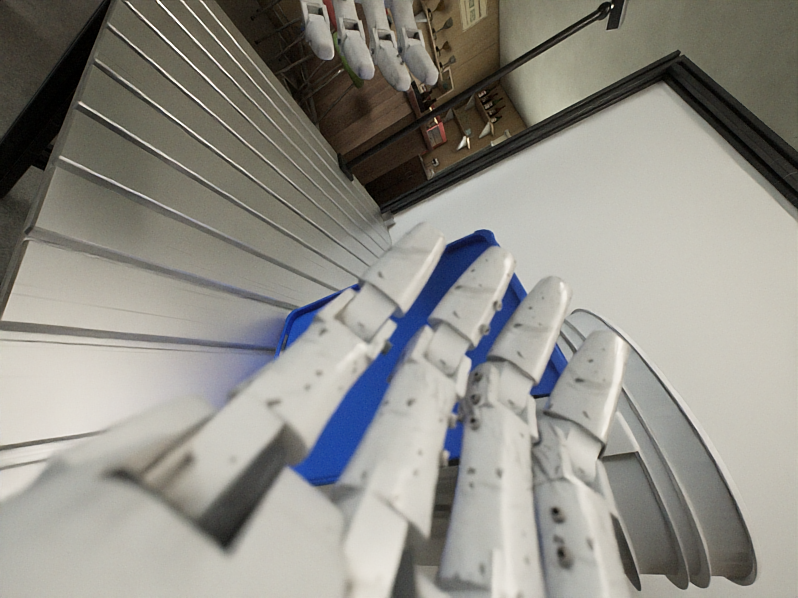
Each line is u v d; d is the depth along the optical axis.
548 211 0.767
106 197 0.192
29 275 0.145
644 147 0.705
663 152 0.683
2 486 0.116
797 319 0.514
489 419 0.053
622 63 1.731
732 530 0.200
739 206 0.593
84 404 0.147
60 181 0.171
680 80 0.683
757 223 0.573
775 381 0.505
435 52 3.152
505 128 3.702
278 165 0.431
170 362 0.192
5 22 0.729
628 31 1.602
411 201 0.966
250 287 0.286
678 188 0.650
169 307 0.205
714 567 0.216
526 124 3.559
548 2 2.200
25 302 0.140
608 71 1.869
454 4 2.931
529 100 3.209
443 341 0.061
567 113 0.788
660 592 0.497
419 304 0.235
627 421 0.232
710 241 0.599
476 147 3.823
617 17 0.548
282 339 0.291
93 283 0.169
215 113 0.335
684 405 0.216
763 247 0.560
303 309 0.313
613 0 0.531
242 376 0.240
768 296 0.538
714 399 0.533
